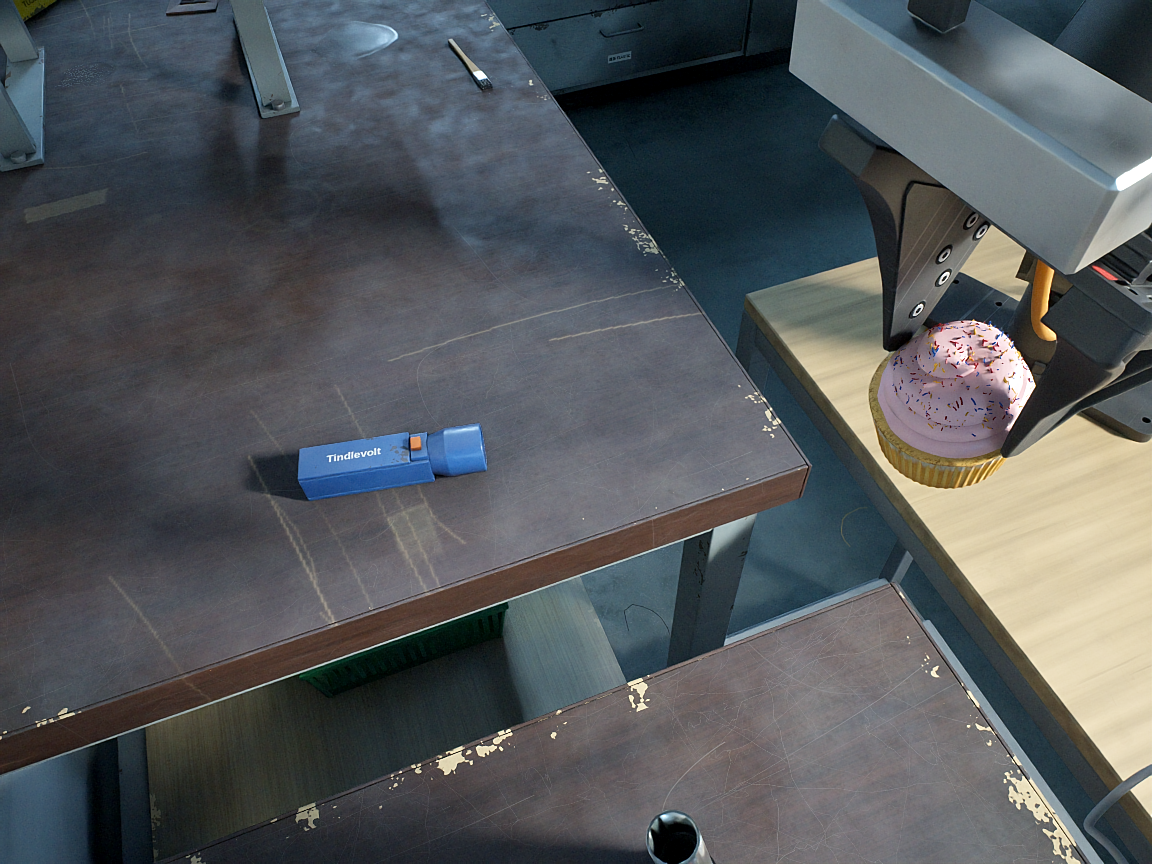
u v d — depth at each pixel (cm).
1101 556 57.5
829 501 162.0
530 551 56.9
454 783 47.5
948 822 45.9
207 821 108.3
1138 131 16.4
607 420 64.0
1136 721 50.5
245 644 53.0
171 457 62.3
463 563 56.4
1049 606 55.3
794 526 158.6
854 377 68.1
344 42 101.4
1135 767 48.8
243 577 55.9
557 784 47.4
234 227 79.3
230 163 85.8
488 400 65.4
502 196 81.8
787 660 51.8
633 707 50.1
